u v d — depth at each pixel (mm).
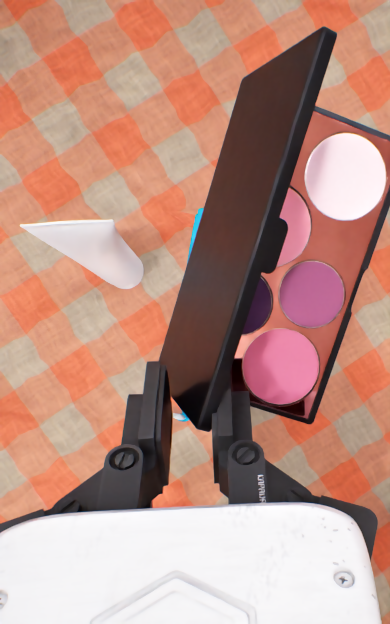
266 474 177
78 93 410
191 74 416
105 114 413
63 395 422
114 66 411
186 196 419
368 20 424
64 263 417
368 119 428
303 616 125
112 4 409
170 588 127
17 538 135
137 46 412
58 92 409
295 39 420
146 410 183
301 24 420
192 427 432
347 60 424
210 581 129
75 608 123
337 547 139
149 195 419
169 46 413
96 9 408
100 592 126
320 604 128
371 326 438
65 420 424
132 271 383
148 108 415
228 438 178
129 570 130
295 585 130
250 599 127
